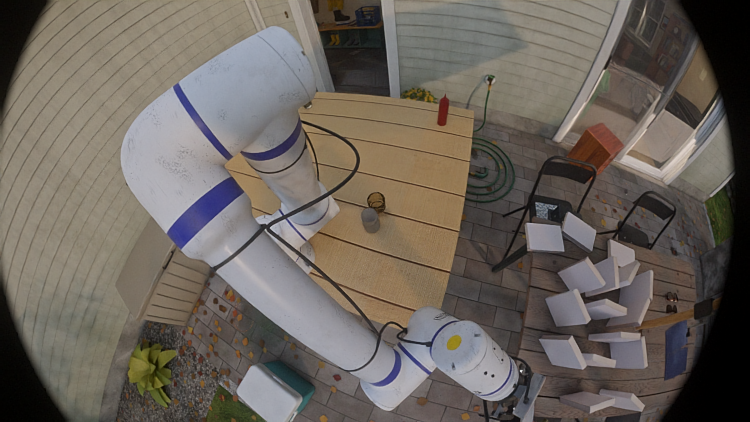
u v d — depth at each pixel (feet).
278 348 4.577
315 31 7.087
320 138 4.368
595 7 2.737
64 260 2.681
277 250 0.894
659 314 1.558
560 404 1.552
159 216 0.613
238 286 0.778
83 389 2.275
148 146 0.549
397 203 3.357
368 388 1.177
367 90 9.347
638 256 2.163
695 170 3.188
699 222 3.247
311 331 0.889
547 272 2.509
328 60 11.757
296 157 1.216
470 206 5.815
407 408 3.556
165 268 4.201
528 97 5.813
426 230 3.065
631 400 0.879
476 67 5.867
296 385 3.633
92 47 2.395
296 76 0.771
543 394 1.703
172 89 0.595
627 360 1.321
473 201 5.837
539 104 5.807
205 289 5.592
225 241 0.725
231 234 0.740
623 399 1.003
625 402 0.972
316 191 1.924
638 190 4.847
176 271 4.655
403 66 6.861
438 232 3.021
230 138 0.729
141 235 4.790
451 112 4.258
